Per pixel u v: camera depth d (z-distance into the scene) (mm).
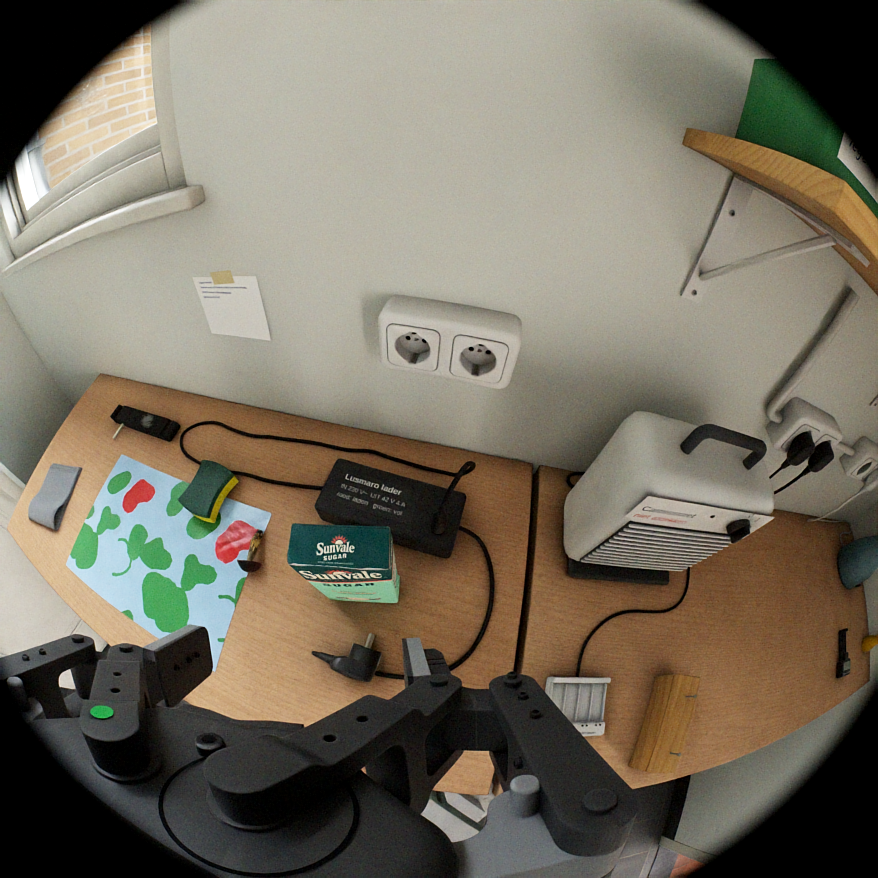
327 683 333
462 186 251
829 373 259
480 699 71
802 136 57
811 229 156
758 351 288
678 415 402
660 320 307
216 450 515
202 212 286
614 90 150
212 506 429
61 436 484
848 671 230
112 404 554
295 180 259
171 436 508
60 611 606
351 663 328
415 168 243
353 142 226
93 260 335
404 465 531
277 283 364
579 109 173
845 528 477
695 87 118
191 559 399
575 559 426
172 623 337
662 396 386
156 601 350
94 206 269
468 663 364
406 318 334
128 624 316
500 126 201
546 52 139
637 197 219
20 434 595
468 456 550
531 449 527
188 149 218
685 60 102
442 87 179
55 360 626
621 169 204
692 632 379
